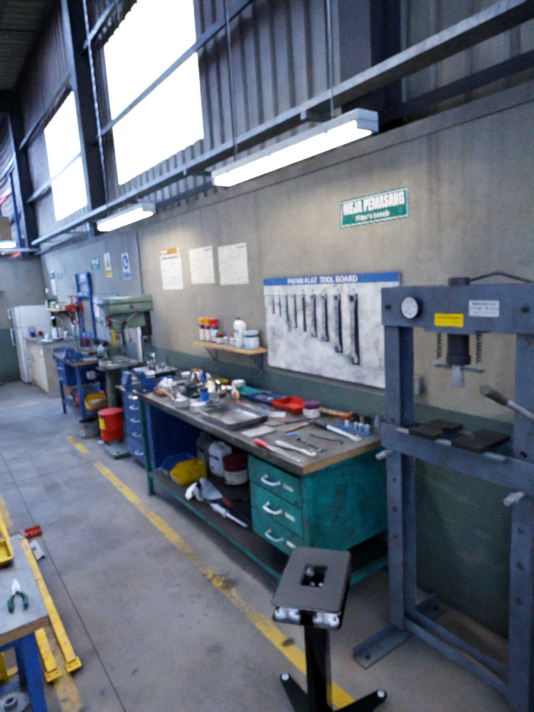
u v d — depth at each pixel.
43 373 7.895
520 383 1.626
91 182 6.496
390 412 2.121
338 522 2.399
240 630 2.412
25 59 8.656
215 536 3.309
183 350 4.705
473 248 2.099
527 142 1.855
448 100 2.357
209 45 3.994
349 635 2.335
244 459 3.611
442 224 2.204
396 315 1.997
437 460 1.935
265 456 2.359
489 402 2.145
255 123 3.643
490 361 2.112
